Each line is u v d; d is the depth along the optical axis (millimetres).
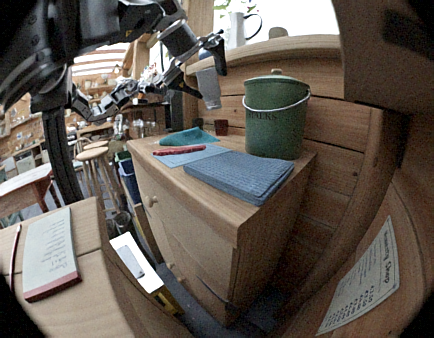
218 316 401
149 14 99
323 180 405
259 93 285
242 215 153
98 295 60
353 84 99
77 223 130
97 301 54
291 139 299
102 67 2126
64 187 239
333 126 348
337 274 248
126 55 1550
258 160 287
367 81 75
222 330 470
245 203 174
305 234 487
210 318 545
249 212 157
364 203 211
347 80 95
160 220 441
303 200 473
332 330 81
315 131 393
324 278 296
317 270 333
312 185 438
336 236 328
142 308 138
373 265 106
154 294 371
